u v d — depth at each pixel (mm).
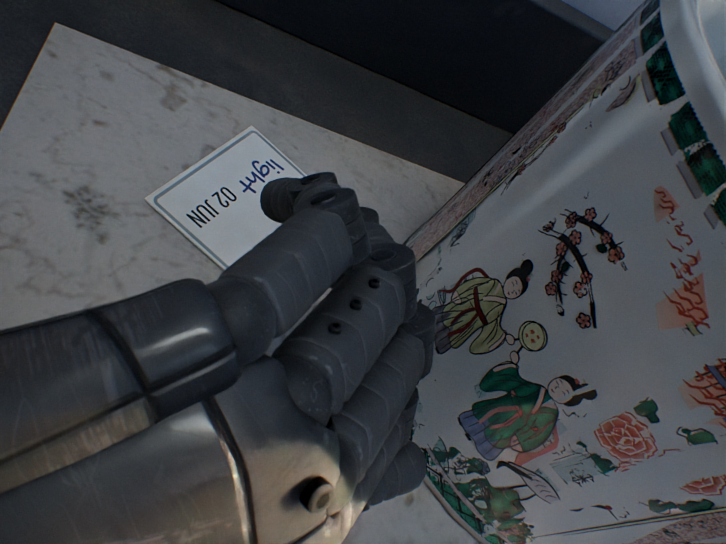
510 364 177
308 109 300
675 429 144
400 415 156
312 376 105
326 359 109
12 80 228
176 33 282
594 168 152
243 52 298
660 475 154
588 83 169
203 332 88
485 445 193
